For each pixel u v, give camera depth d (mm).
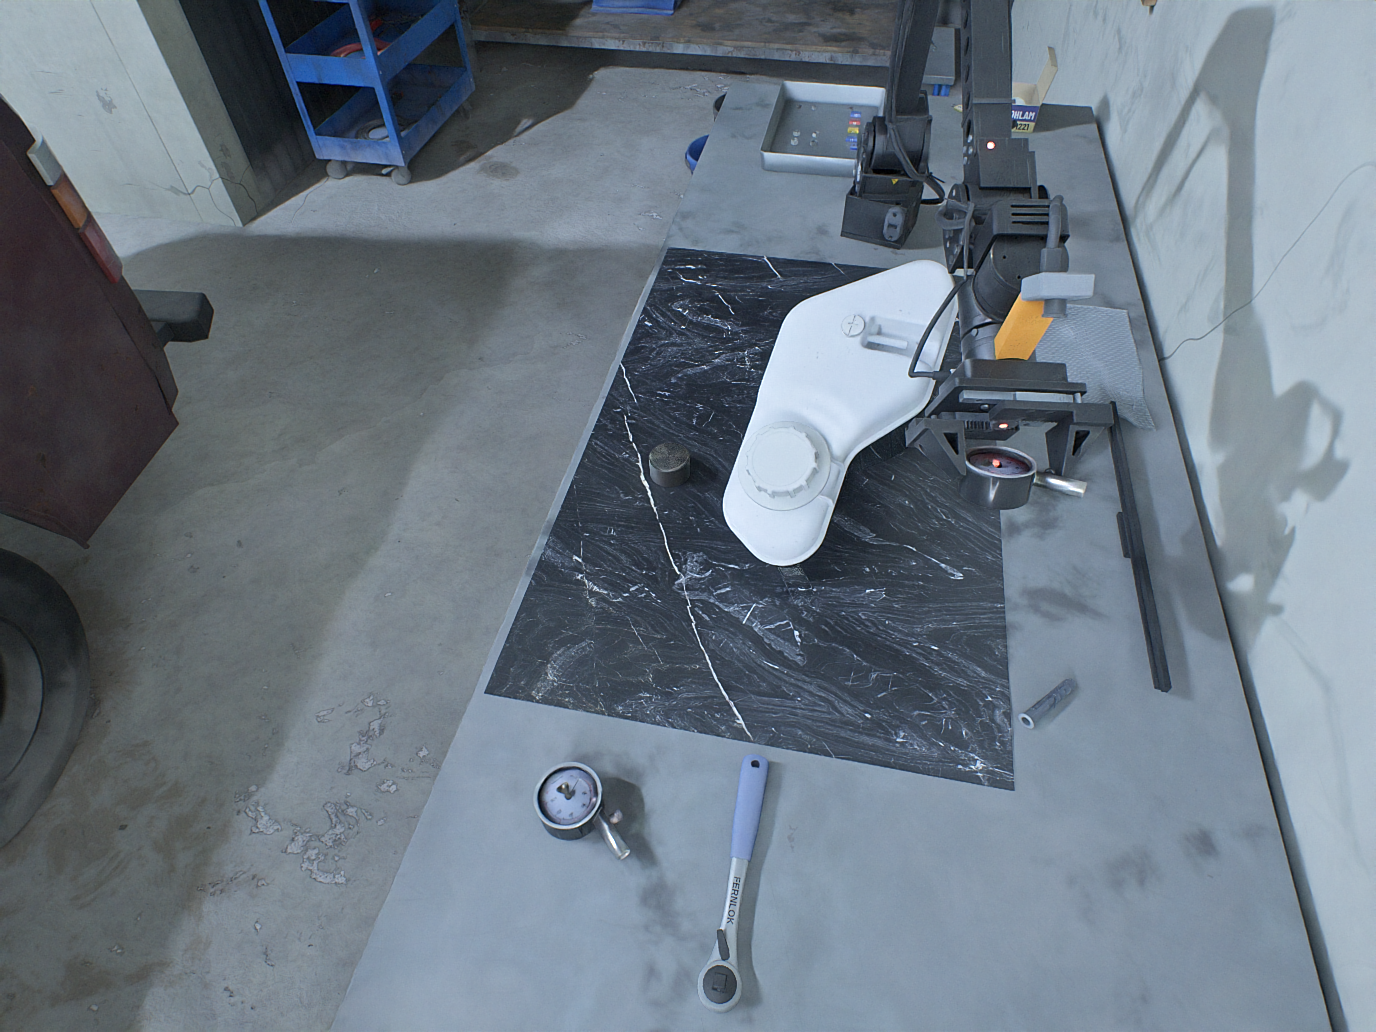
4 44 2584
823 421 809
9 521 2034
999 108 703
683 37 3547
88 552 1965
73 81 2634
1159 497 902
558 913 630
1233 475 864
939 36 2879
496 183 3129
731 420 990
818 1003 588
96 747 1636
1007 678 756
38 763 1528
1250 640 786
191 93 2633
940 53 2778
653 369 1055
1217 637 783
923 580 830
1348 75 760
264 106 2935
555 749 718
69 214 1466
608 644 785
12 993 1352
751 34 3559
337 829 1522
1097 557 848
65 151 2848
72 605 1588
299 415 2277
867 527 877
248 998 1343
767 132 1431
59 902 1444
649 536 873
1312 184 794
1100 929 618
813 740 718
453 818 679
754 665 768
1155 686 737
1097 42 1659
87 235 1501
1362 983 580
